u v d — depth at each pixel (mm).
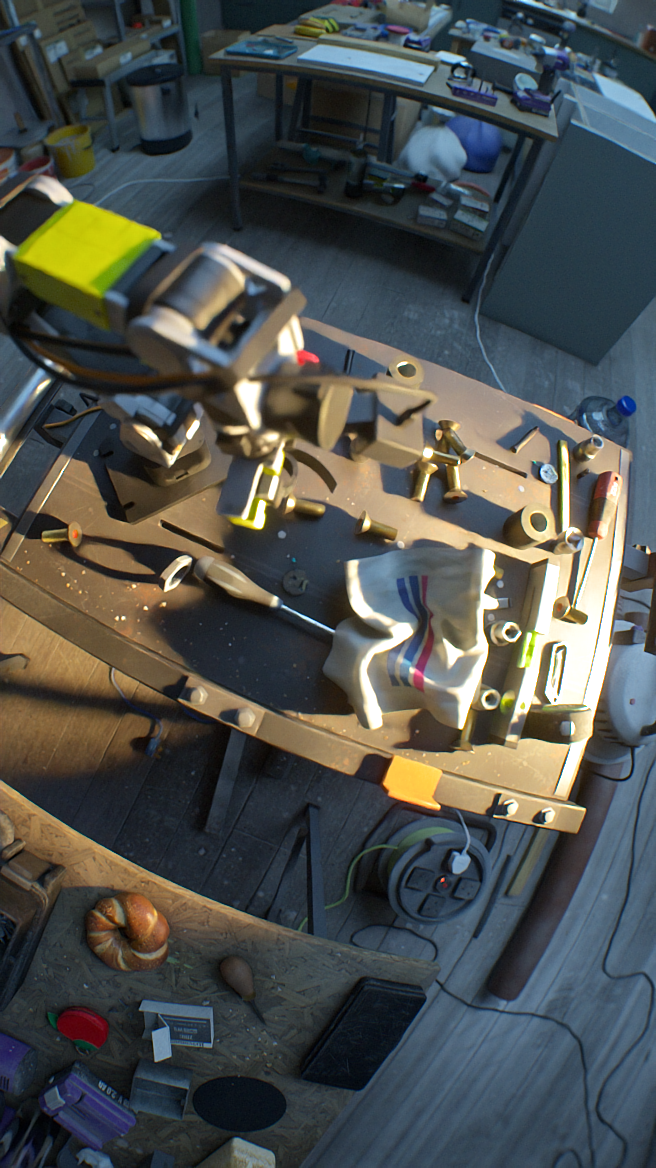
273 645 474
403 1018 262
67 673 1148
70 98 2097
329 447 313
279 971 318
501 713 421
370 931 830
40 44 1740
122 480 545
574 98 1018
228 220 1926
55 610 466
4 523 531
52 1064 224
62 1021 253
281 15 3001
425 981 301
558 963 701
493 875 880
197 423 464
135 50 1952
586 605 480
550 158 1241
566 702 433
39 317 327
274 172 1686
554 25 2090
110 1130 164
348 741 413
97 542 522
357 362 628
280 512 538
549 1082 463
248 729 415
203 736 1086
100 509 540
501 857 903
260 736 415
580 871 776
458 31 1756
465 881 760
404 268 1787
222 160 2174
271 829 977
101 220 259
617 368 1590
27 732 1069
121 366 386
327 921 851
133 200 2025
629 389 1547
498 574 486
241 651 472
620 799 932
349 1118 480
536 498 541
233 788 1026
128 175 2140
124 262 252
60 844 382
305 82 1687
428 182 1678
